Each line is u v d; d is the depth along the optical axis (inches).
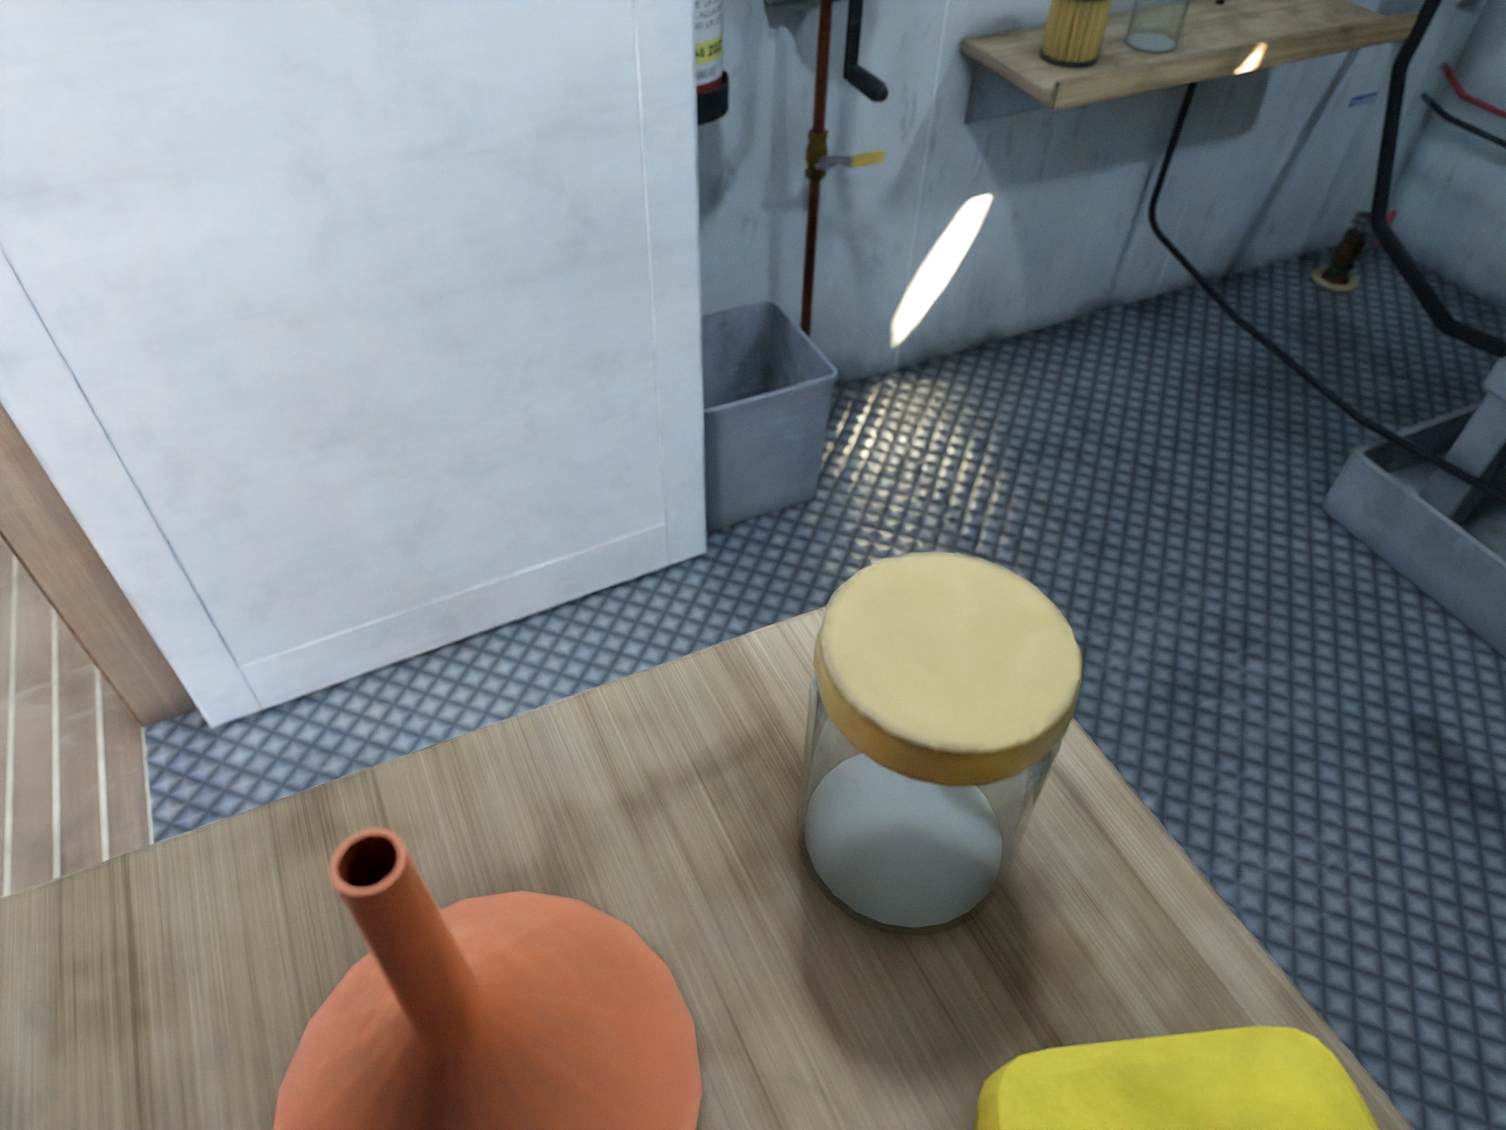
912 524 68.30
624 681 16.05
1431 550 63.21
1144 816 14.54
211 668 53.27
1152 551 66.88
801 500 69.17
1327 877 51.21
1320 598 64.23
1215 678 59.75
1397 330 85.15
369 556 53.38
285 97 37.52
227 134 37.44
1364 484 66.10
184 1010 12.51
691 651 60.58
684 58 43.44
